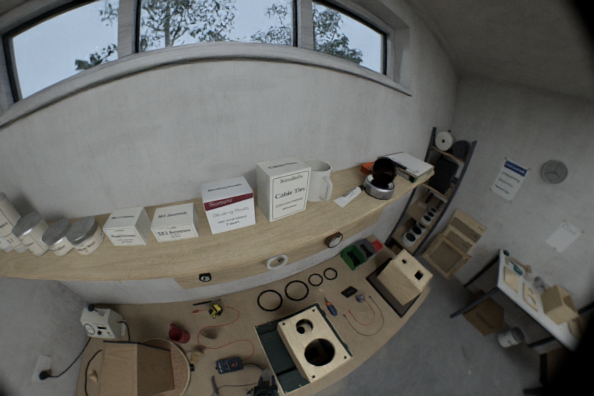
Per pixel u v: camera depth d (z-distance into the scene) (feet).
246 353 1.514
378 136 2.072
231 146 1.391
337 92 1.513
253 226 1.174
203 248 0.963
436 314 2.609
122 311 1.623
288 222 1.212
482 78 2.037
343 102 1.595
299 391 0.931
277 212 1.203
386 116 1.967
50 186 0.703
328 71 1.368
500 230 2.028
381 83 1.628
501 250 1.814
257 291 2.632
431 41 1.654
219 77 1.090
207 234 1.079
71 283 1.122
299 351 1.147
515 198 1.600
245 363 1.354
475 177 3.162
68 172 0.789
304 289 2.648
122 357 0.601
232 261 0.893
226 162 1.439
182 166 1.296
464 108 3.132
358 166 2.120
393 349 2.227
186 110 1.112
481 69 1.714
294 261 2.581
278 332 1.769
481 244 2.708
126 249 0.826
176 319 1.866
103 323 1.079
